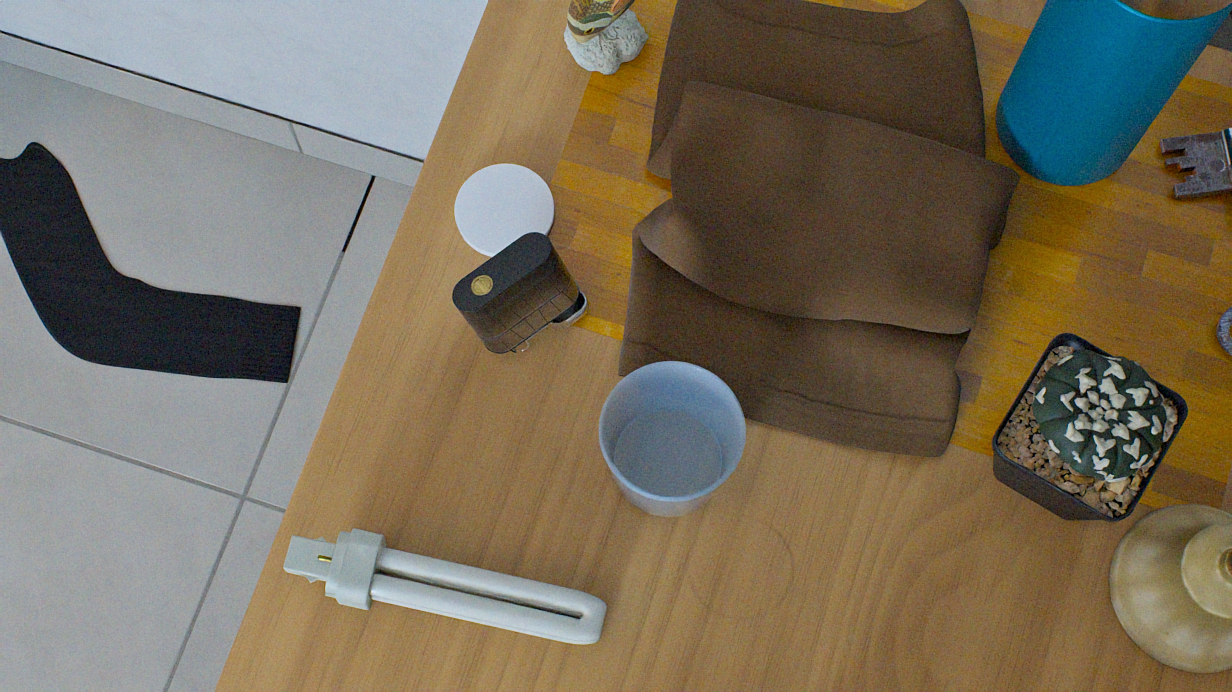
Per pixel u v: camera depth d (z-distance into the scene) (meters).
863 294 0.913
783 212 0.937
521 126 0.971
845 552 0.902
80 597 1.801
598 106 0.973
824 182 0.939
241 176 1.934
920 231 0.922
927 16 0.978
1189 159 0.954
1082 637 0.889
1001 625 0.891
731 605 0.894
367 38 1.613
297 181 1.931
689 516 0.908
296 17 1.621
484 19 0.990
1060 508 0.881
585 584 0.898
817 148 0.942
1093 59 0.830
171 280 1.899
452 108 0.974
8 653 1.785
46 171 1.932
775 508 0.909
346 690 0.883
